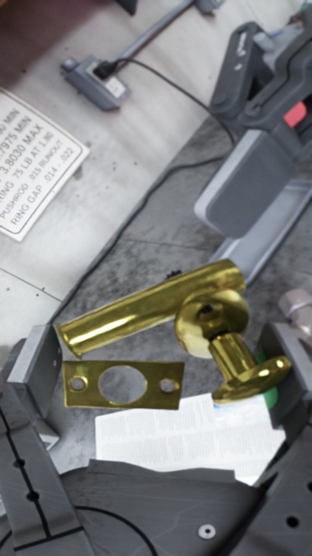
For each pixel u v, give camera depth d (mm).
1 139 295
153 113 281
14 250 472
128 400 416
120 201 439
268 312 260
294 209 209
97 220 464
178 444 342
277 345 63
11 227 431
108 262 489
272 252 244
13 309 571
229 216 57
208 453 308
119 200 437
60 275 543
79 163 357
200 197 56
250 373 62
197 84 214
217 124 266
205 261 329
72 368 120
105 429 440
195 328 70
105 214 457
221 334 71
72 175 376
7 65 181
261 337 73
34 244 474
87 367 118
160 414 370
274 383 59
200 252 335
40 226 447
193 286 74
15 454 60
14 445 62
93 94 233
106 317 91
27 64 183
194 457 321
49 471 55
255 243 264
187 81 211
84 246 505
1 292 532
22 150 318
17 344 102
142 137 326
